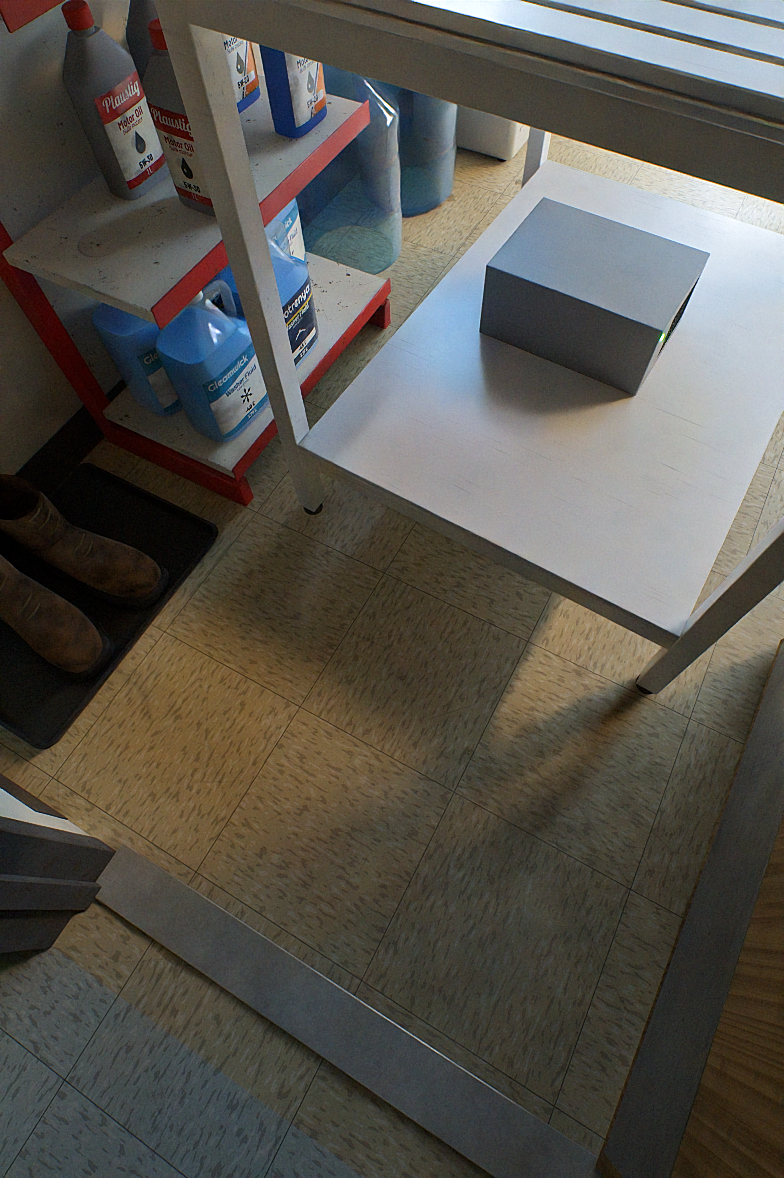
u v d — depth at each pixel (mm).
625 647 1162
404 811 1040
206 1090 877
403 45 490
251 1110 866
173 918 971
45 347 1192
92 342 1227
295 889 990
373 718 1112
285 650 1174
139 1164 842
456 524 1019
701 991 781
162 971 943
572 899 976
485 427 1109
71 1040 906
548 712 1110
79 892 936
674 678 1024
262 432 1248
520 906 973
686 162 448
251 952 948
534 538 1004
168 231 993
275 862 1009
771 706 1027
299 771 1073
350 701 1127
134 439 1325
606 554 988
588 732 1093
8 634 1197
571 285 1059
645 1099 780
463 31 454
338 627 1193
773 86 395
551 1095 866
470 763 1073
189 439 1255
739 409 1116
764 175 429
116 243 983
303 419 1080
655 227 1350
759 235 1331
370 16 477
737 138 421
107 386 1307
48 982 940
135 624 1200
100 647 1130
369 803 1047
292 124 1080
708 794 1042
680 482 1047
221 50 618
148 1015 918
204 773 1075
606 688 1128
